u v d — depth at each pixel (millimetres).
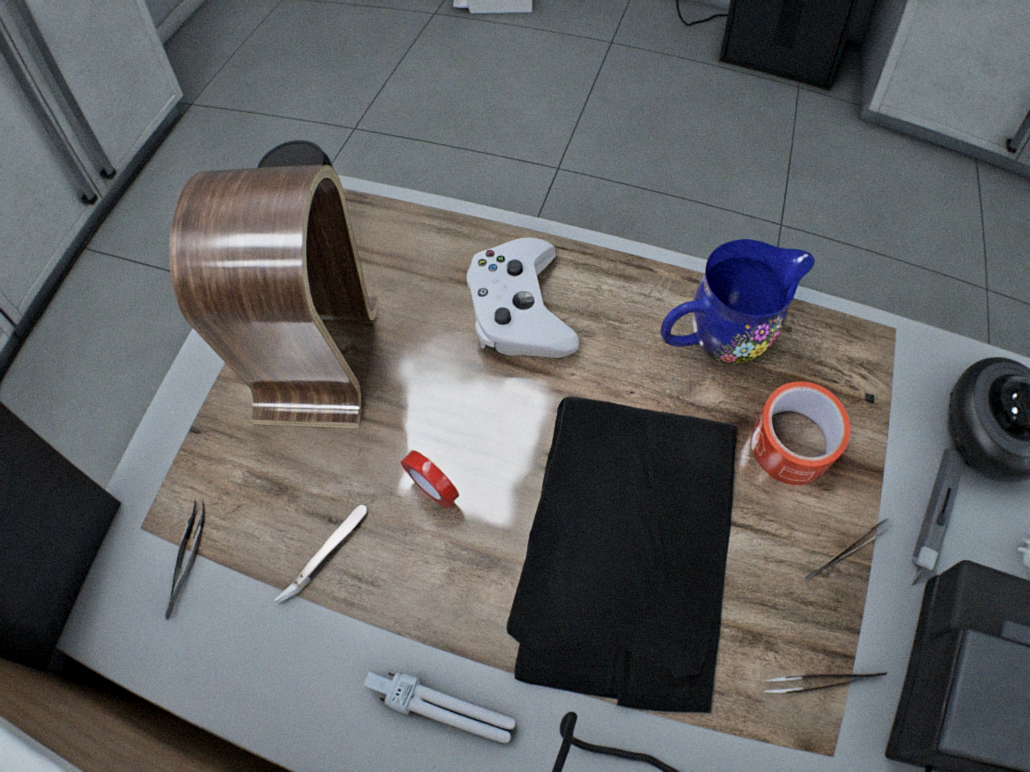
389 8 2396
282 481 775
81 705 601
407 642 693
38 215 1683
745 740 635
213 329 651
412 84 2182
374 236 928
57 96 1612
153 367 1729
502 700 664
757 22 2032
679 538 725
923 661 620
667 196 1932
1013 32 1574
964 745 509
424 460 714
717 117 2081
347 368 748
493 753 640
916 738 562
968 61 1713
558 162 1999
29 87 1468
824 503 744
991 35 1614
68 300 1842
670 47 2246
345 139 2074
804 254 745
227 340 674
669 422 778
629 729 647
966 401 724
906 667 656
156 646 689
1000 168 1996
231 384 833
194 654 686
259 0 2481
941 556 709
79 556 705
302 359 711
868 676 645
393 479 774
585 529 727
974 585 609
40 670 663
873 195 1932
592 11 2349
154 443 800
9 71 1430
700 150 2015
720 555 713
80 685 721
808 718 640
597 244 912
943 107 1873
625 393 813
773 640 680
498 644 690
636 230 1879
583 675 669
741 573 714
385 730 652
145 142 2073
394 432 799
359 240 926
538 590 698
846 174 1970
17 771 317
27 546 622
